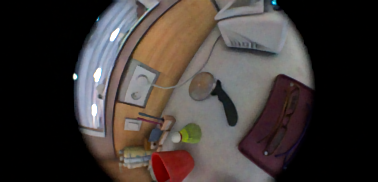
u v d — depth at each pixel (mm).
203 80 217
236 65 168
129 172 171
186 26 223
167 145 232
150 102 269
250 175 59
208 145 145
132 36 127
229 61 186
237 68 164
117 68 136
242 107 131
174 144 212
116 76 141
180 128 221
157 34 179
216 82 180
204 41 306
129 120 217
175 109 269
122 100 192
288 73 73
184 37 244
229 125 124
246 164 77
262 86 113
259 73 123
